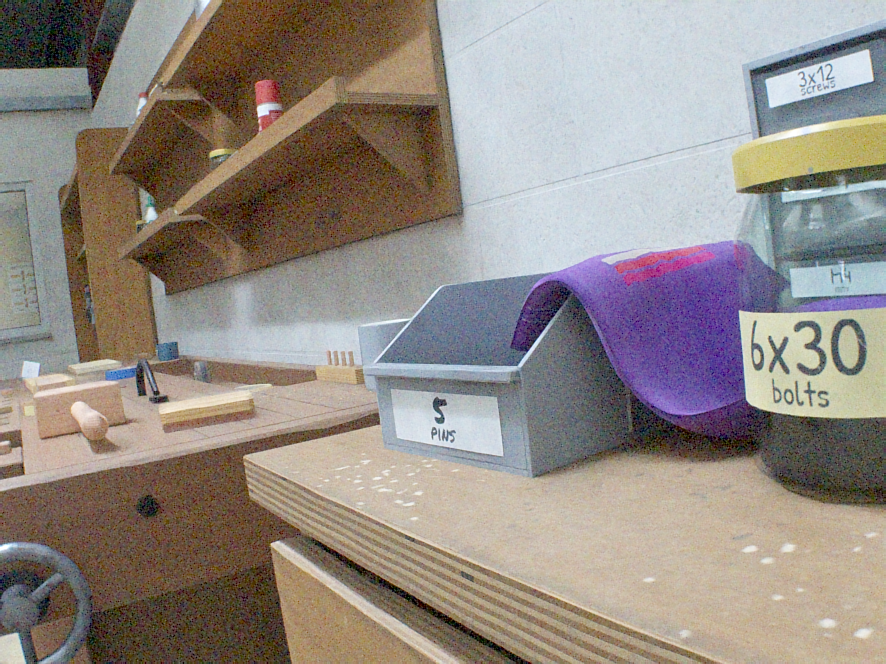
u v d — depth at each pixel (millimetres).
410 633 245
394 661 251
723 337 317
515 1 896
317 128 1084
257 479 355
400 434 336
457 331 377
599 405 289
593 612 154
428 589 218
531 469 267
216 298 2258
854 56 380
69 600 677
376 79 1180
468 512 236
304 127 1065
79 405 919
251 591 1381
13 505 652
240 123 1786
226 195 1593
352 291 1416
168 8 2377
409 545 225
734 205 678
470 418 291
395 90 1135
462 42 1004
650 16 723
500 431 277
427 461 313
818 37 573
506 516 227
